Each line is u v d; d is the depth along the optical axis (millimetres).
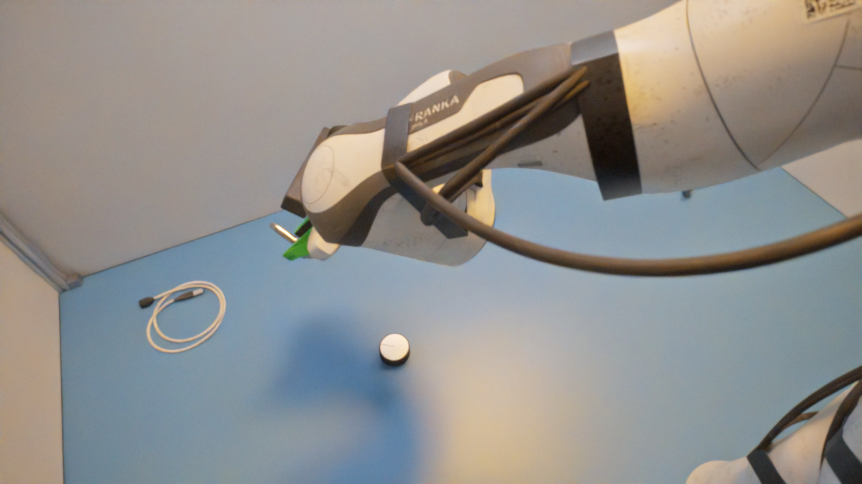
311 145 920
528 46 991
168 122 763
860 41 211
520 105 277
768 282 910
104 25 632
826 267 933
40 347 754
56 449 698
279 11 719
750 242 968
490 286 897
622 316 862
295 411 751
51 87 655
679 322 856
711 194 1048
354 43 811
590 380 788
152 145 777
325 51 797
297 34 756
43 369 740
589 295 887
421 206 368
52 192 758
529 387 780
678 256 945
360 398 765
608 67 257
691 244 963
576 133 279
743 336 841
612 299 883
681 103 257
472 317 856
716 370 802
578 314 863
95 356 802
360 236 386
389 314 858
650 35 272
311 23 754
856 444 385
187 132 789
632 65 270
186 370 790
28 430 653
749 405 767
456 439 729
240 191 921
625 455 718
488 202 449
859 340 839
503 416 751
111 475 692
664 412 758
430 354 812
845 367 808
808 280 914
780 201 1038
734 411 760
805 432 512
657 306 875
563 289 895
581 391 777
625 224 993
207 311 857
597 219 1000
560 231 979
